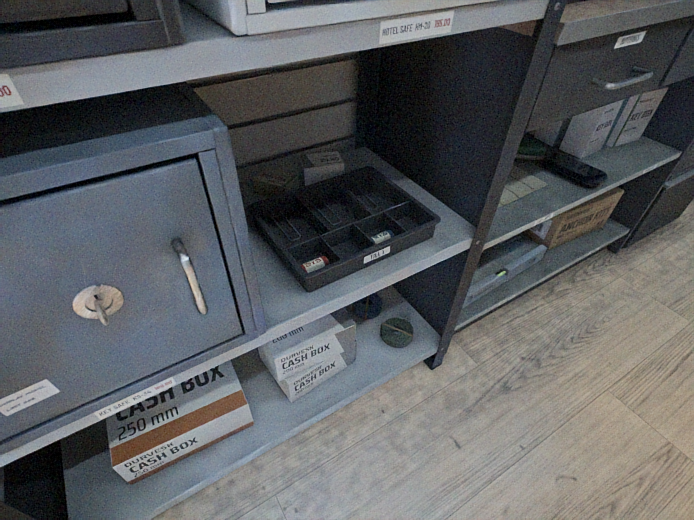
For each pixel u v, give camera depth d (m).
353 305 1.163
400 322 1.115
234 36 0.356
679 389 1.129
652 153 1.235
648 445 1.014
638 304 1.357
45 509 0.765
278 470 0.956
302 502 0.908
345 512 0.895
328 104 0.995
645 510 0.908
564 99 0.714
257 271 0.736
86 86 0.320
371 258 0.736
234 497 0.913
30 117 0.401
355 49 0.424
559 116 0.738
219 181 0.426
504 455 0.990
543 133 1.269
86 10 0.288
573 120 1.178
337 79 0.955
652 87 0.865
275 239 0.729
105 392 0.524
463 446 1.004
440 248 0.791
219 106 0.845
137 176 0.378
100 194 0.369
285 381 0.916
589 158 1.207
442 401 1.090
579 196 1.057
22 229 0.352
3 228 0.344
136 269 0.437
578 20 0.582
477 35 0.703
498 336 1.251
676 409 1.085
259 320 0.603
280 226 0.827
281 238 0.800
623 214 1.465
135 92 0.453
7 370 0.428
